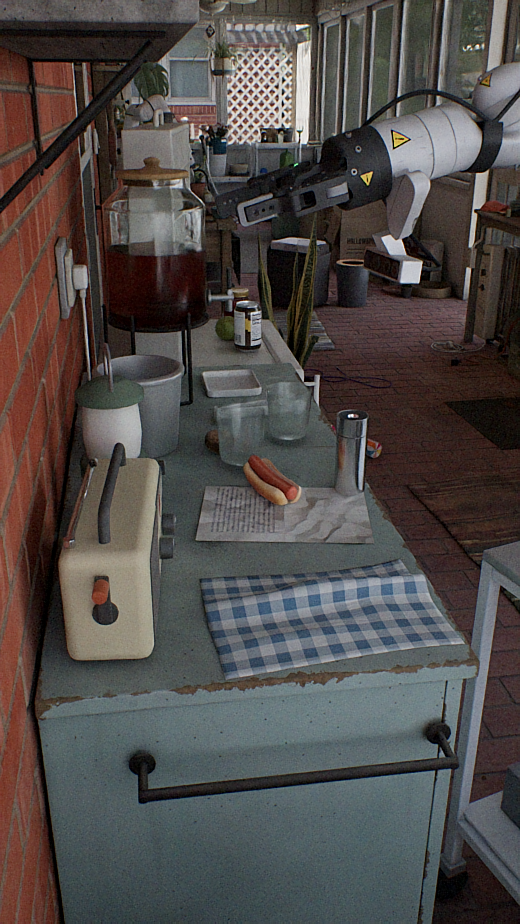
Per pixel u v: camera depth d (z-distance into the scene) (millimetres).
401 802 949
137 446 1119
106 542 824
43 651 884
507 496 3164
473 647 1362
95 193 3214
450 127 837
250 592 984
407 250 6976
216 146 10330
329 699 873
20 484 835
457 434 3759
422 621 933
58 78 1639
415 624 928
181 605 964
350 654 878
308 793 923
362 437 1188
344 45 9289
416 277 875
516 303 4881
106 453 1098
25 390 910
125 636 840
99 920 955
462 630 2380
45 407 1095
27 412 916
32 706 831
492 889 1600
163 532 1027
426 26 6897
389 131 826
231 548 1086
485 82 865
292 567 1042
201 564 1049
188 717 856
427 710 899
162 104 4075
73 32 635
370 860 980
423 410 4048
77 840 901
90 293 2392
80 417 1528
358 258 7072
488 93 864
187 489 1249
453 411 4033
